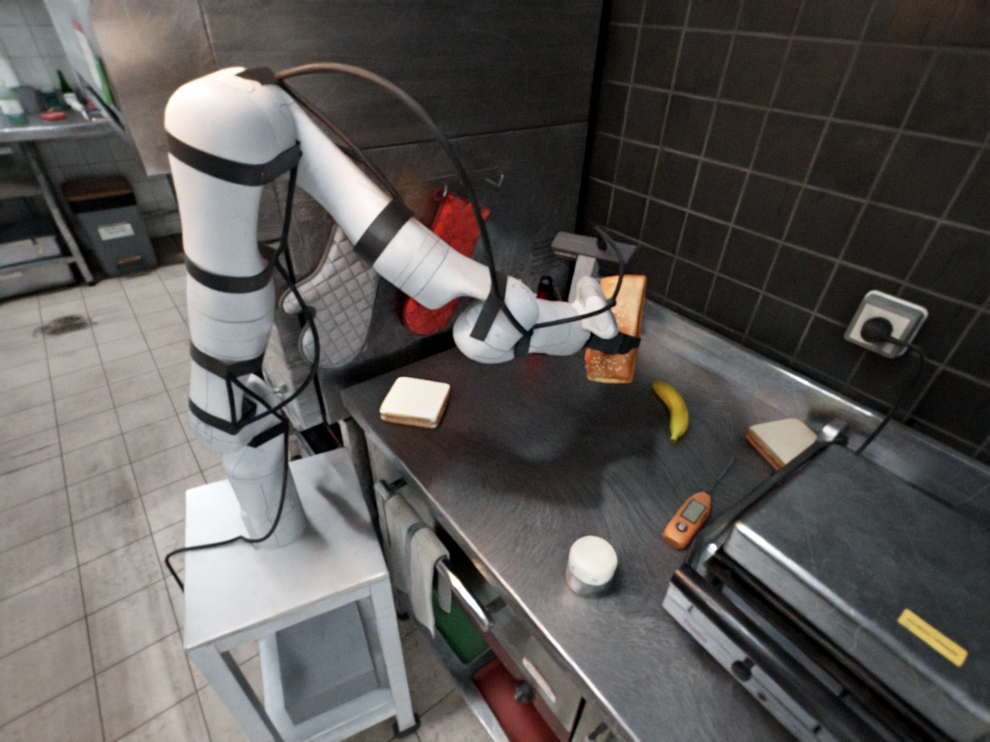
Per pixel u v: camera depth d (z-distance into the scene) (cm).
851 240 83.2
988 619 48.0
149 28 61.2
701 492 81.4
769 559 53.7
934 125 70.5
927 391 82.3
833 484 61.1
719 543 64.0
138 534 176.9
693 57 92.7
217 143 43.0
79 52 83.1
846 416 91.5
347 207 51.2
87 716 132.6
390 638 99.1
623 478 85.5
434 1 79.7
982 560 53.2
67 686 138.1
